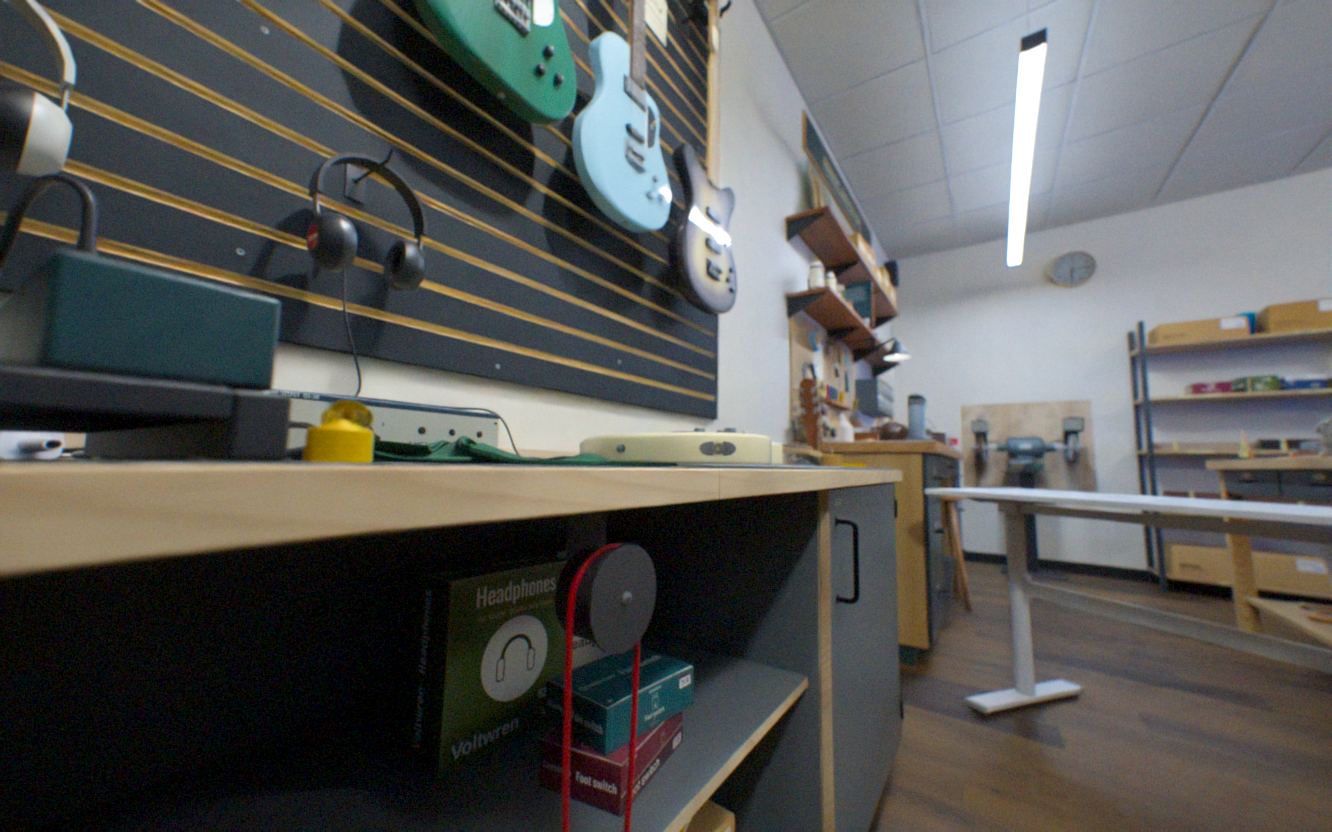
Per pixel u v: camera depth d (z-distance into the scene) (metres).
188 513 0.176
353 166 0.791
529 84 0.941
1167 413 3.818
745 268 2.077
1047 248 4.307
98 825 0.527
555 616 0.720
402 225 0.854
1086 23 2.393
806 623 0.882
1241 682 2.046
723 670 0.889
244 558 0.649
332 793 0.557
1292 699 1.924
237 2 0.691
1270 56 2.621
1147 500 1.396
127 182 0.601
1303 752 1.564
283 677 0.680
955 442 3.477
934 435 2.884
